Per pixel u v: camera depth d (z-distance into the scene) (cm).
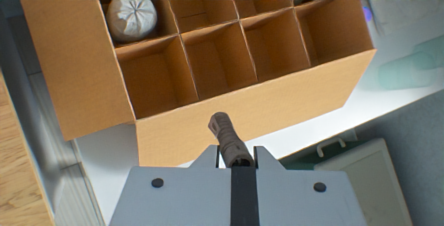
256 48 80.4
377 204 135.6
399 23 92.8
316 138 83.7
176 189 19.7
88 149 68.8
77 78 59.9
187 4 76.7
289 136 81.6
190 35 66.0
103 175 69.2
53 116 137.2
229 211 18.4
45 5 61.0
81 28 57.7
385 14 91.7
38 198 51.1
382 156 138.0
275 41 77.5
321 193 19.5
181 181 20.3
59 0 59.1
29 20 63.7
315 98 73.5
